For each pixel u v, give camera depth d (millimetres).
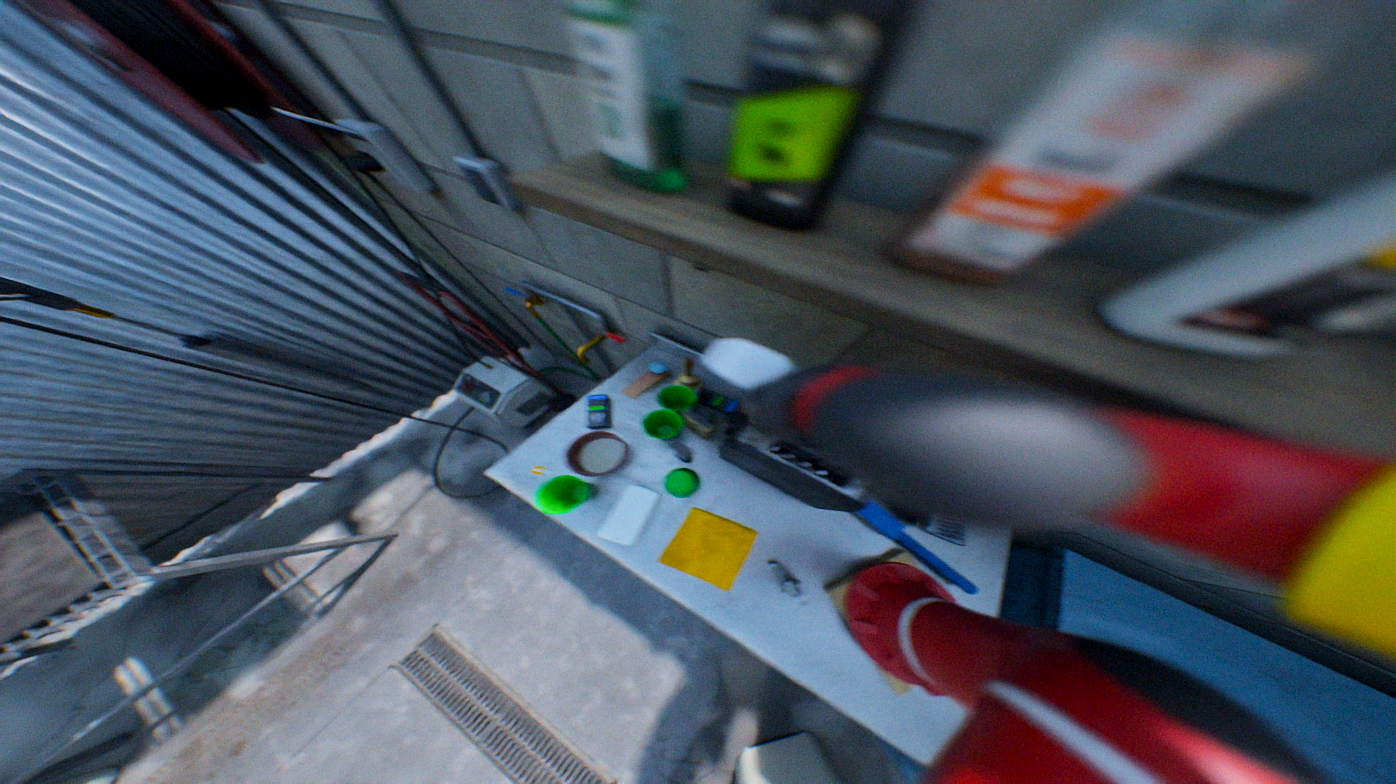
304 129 571
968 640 299
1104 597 447
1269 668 408
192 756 851
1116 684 175
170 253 682
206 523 1070
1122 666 185
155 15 427
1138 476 87
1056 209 141
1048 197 138
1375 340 180
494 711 930
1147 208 186
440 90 376
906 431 108
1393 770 358
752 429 443
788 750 873
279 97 504
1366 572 85
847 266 198
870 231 227
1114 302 174
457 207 664
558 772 867
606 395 628
